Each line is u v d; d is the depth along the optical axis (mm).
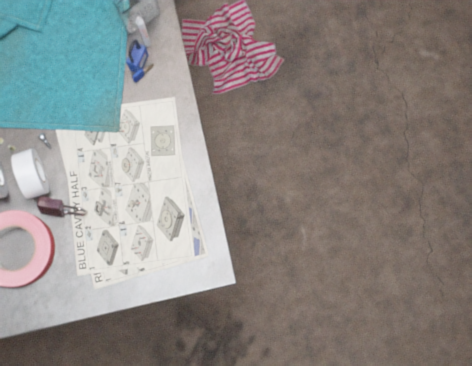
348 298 2127
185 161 1379
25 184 1296
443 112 2213
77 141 1384
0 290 1342
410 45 2247
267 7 2268
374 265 2142
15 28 1415
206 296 2130
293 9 2267
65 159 1379
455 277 2136
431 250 2148
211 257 1350
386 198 2173
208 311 2123
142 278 1344
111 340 2111
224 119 2213
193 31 2255
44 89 1397
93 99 1393
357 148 2197
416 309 2122
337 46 2247
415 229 2158
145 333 2114
